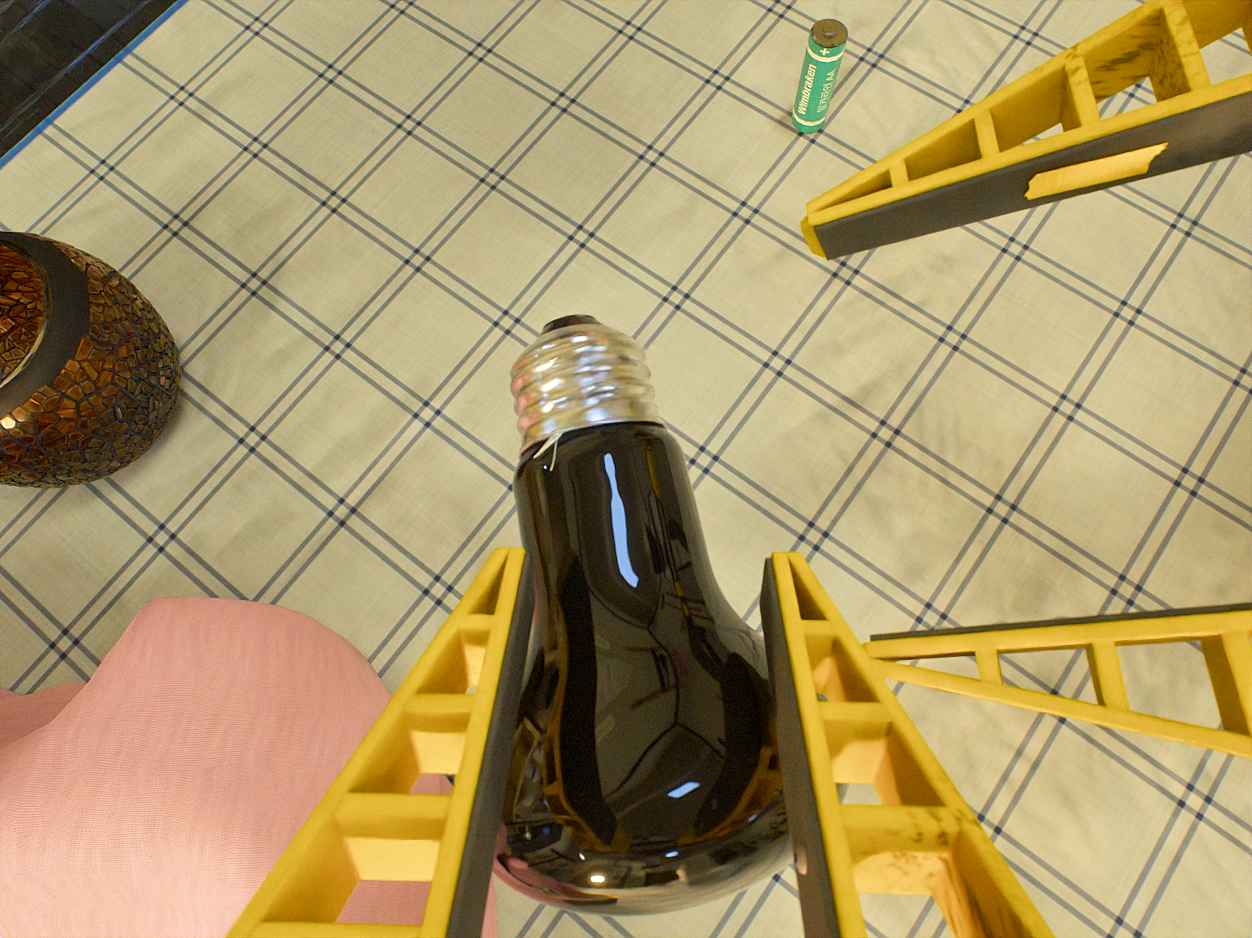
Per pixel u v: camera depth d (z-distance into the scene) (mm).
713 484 301
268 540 302
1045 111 126
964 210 127
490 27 372
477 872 83
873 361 313
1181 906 252
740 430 307
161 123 364
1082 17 358
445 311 328
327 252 339
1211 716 268
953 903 85
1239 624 91
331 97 364
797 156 343
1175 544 286
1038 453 299
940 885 88
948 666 277
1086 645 101
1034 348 311
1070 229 326
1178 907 252
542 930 258
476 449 309
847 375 311
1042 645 100
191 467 312
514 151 350
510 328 324
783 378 312
